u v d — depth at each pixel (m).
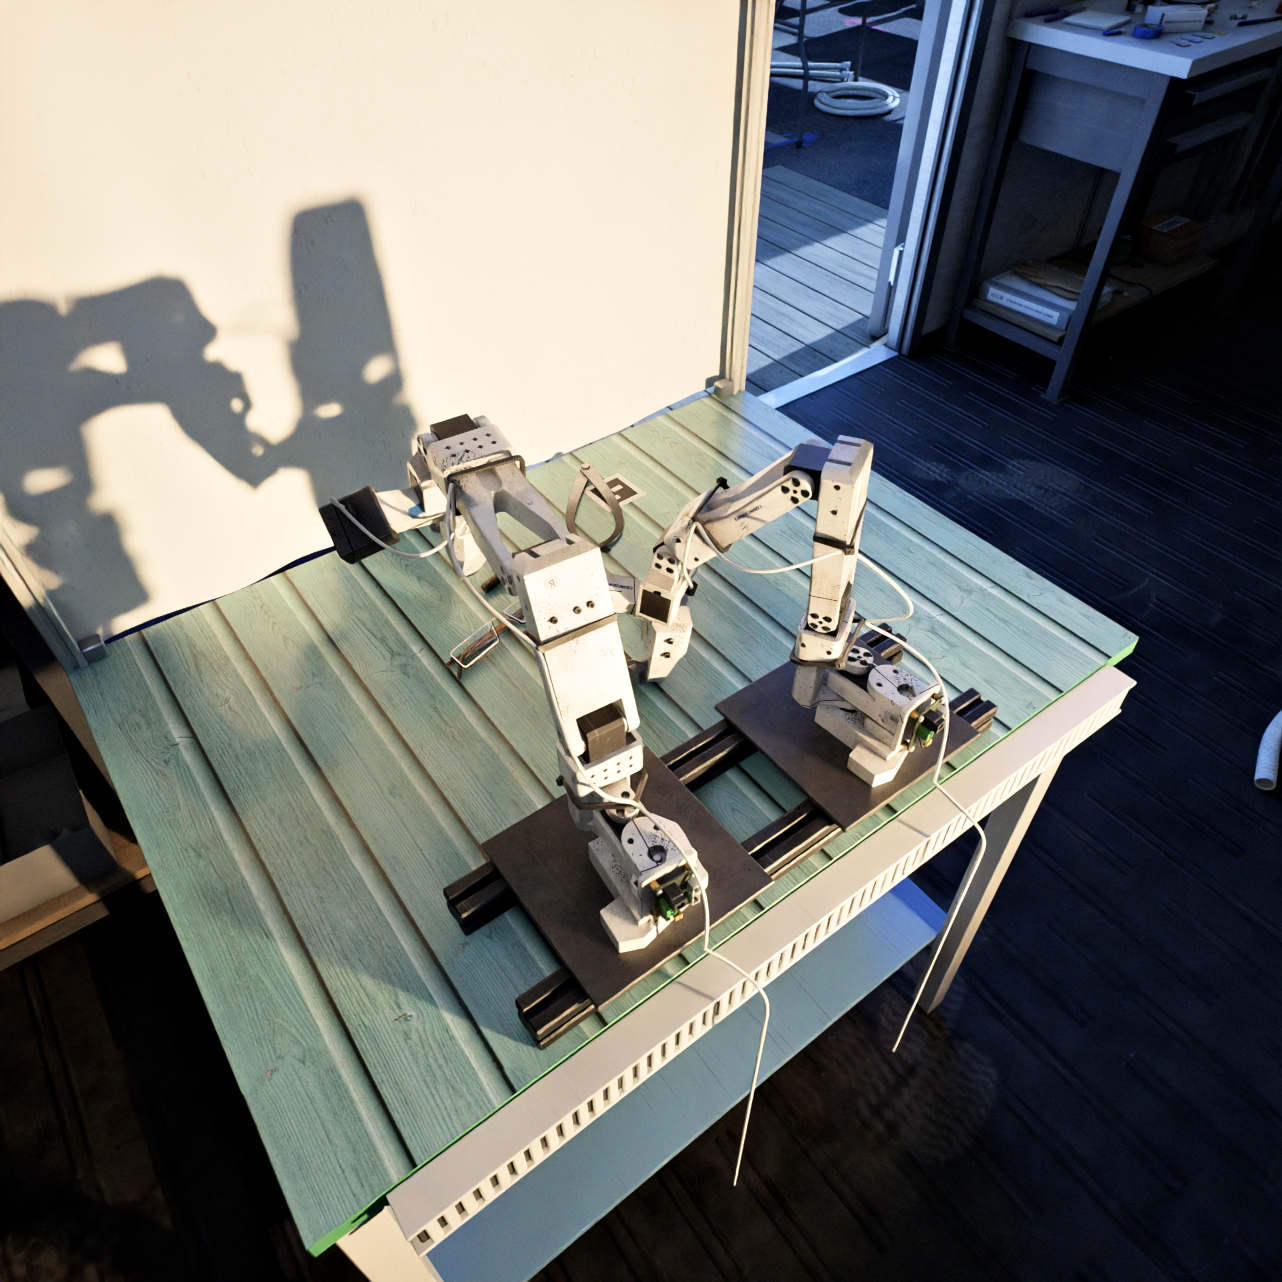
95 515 0.860
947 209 2.690
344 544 0.679
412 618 0.949
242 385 0.873
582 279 1.025
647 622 0.789
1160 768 1.843
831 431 2.691
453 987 0.678
